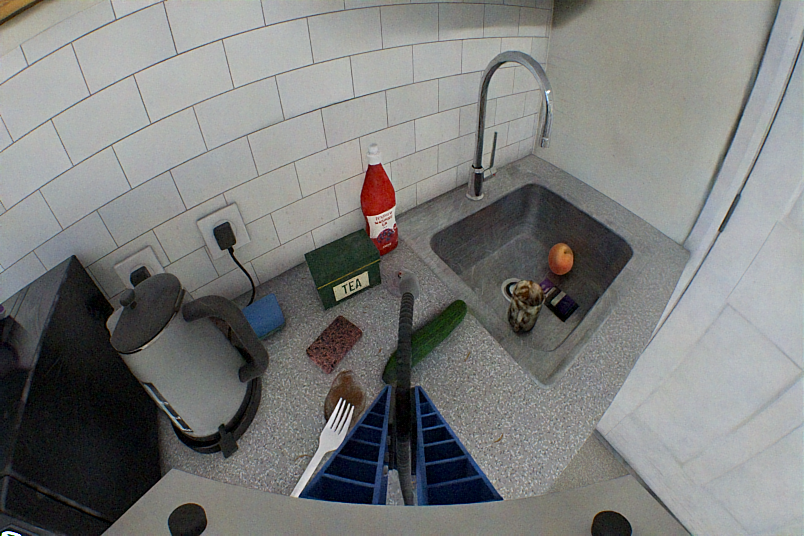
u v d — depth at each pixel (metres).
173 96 0.371
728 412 0.605
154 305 0.305
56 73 0.244
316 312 0.582
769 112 0.350
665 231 0.685
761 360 0.495
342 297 0.588
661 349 0.791
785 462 0.431
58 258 0.345
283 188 0.568
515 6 0.644
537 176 0.891
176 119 0.391
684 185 0.596
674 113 0.557
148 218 0.430
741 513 0.565
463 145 0.795
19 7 0.167
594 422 0.392
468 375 0.473
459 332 0.531
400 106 0.626
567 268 0.798
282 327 0.557
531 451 0.380
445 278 0.618
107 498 0.221
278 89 0.468
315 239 0.673
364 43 0.510
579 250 0.810
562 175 0.901
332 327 0.544
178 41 0.337
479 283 0.841
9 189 0.251
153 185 0.413
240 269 0.594
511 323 0.725
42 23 0.204
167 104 0.371
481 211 0.795
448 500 0.072
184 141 0.415
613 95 0.687
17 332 0.216
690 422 0.739
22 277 0.307
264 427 0.426
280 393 0.467
